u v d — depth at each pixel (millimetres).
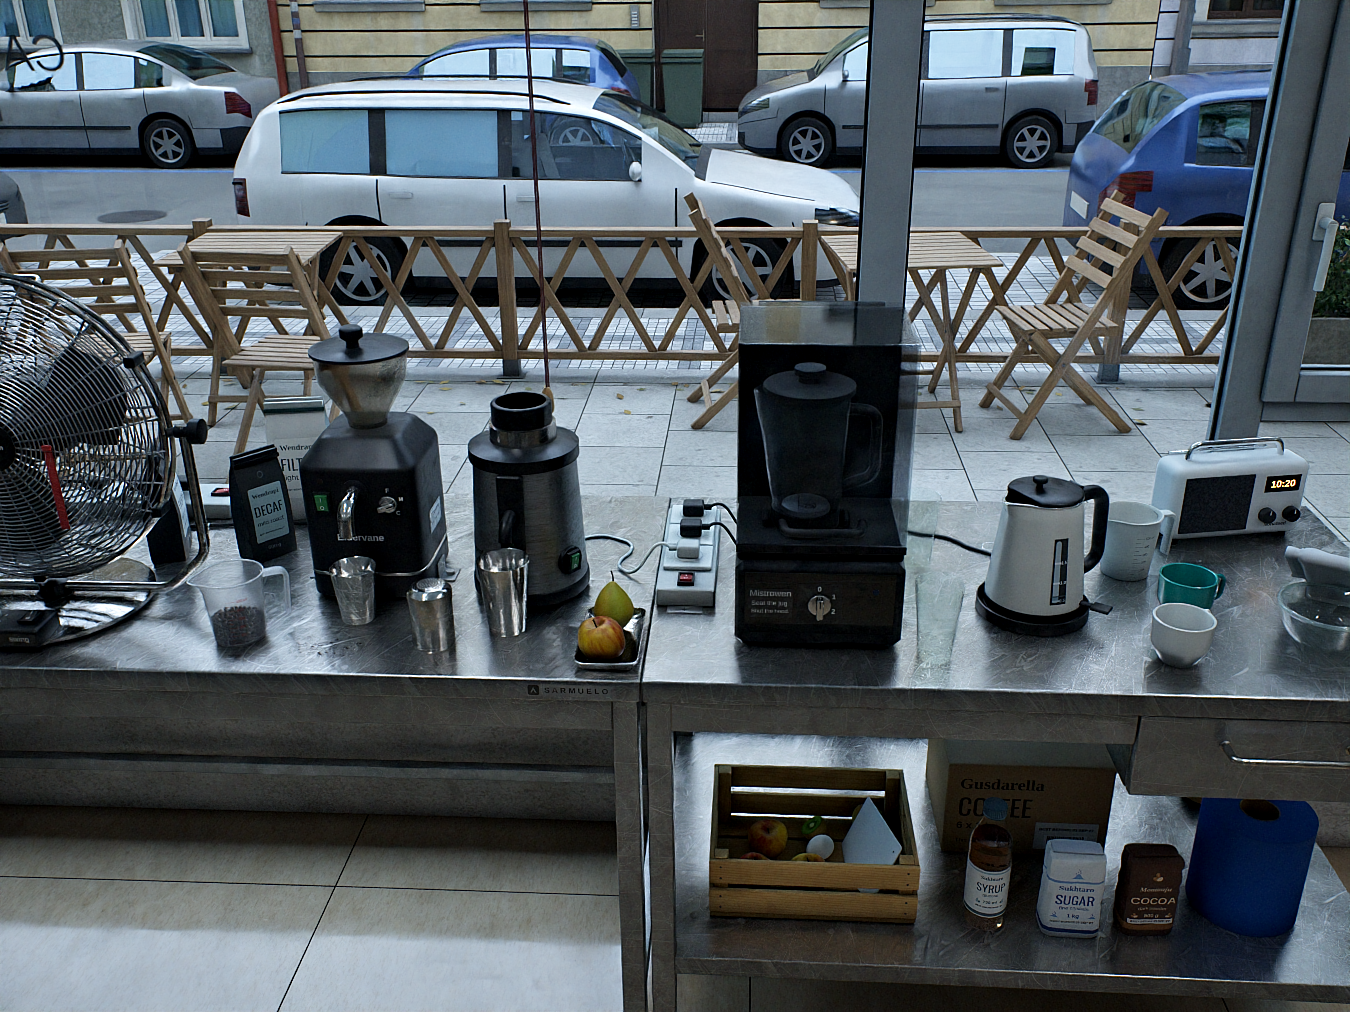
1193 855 2169
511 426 1961
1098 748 2269
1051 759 2239
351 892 2661
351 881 2692
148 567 2178
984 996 2377
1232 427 2595
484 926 2562
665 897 2020
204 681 1895
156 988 2422
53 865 2756
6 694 1938
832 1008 2353
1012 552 1943
